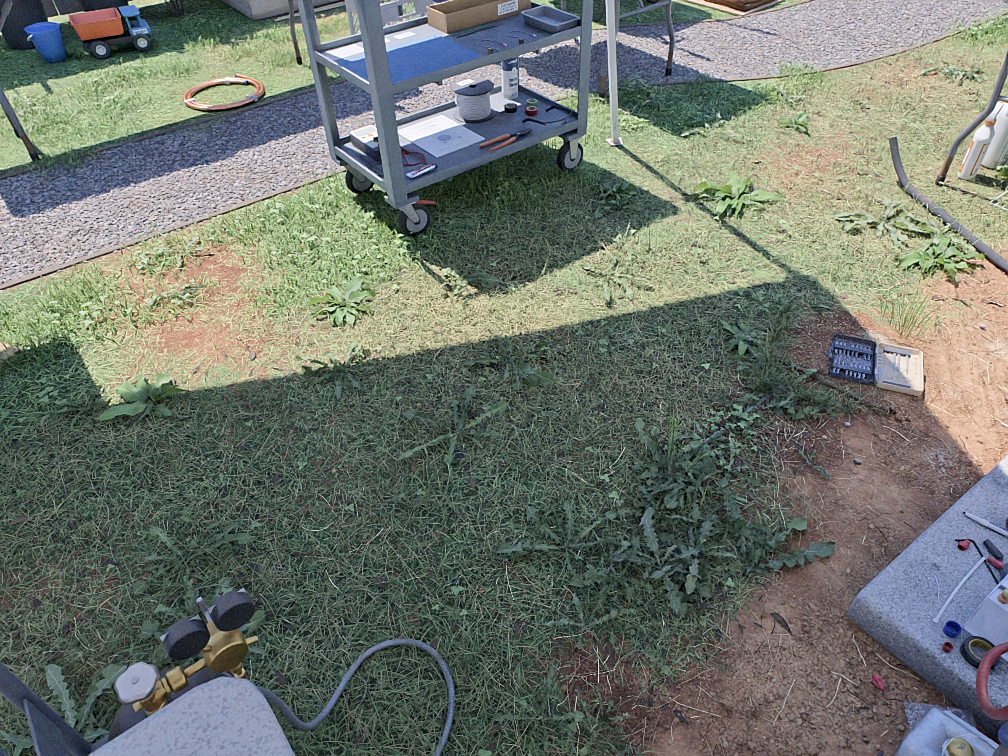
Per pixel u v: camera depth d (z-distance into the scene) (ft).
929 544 4.997
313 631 4.889
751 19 13.618
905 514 5.486
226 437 6.283
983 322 7.082
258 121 10.989
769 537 5.378
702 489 5.650
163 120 11.119
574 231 8.498
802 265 7.863
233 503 5.740
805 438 6.070
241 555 5.399
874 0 14.095
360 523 5.578
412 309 7.520
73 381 6.872
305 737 4.429
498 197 8.898
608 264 8.003
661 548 5.330
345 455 5.958
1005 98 8.029
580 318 7.327
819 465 5.858
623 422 6.261
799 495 5.639
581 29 8.282
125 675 3.061
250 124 10.935
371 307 7.566
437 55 7.925
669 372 6.701
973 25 12.807
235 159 10.144
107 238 8.724
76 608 5.137
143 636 4.928
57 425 6.457
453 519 5.575
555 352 6.961
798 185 9.109
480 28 8.533
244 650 3.299
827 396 6.330
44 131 10.809
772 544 5.264
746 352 6.869
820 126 10.276
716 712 4.479
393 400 6.546
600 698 4.463
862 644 4.774
